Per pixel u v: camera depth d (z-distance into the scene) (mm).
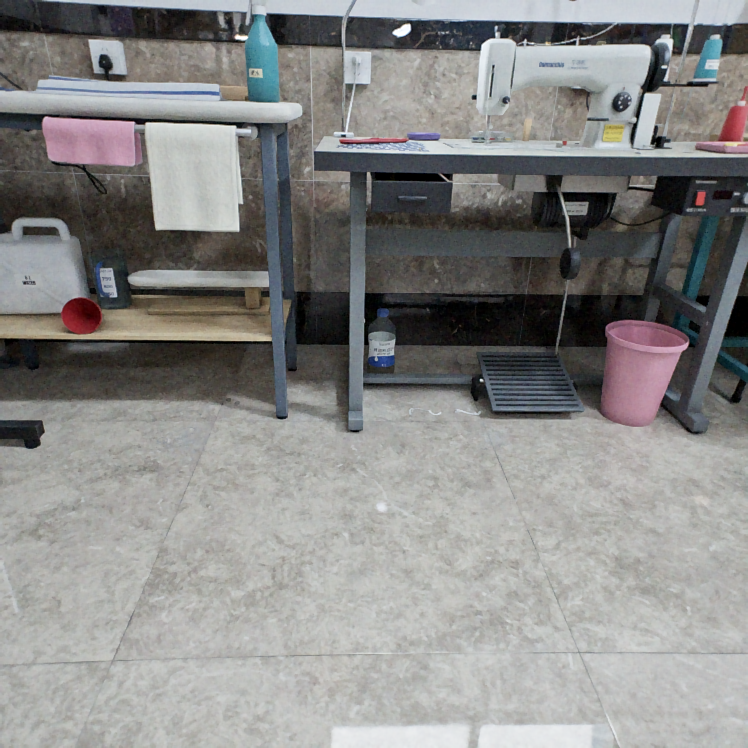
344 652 1008
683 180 1405
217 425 1685
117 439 1606
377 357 1914
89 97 1313
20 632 1036
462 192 2032
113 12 1764
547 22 1816
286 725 892
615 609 1111
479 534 1288
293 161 1968
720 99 1940
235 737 875
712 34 1850
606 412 1776
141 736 875
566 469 1526
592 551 1251
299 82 1867
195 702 923
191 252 2088
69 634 1033
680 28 1838
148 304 1834
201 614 1075
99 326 1651
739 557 1250
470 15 1824
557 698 944
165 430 1654
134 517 1314
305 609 1089
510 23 1812
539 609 1104
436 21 1802
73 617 1065
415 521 1322
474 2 1810
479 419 1754
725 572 1209
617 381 1703
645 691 961
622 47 1454
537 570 1195
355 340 1586
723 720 924
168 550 1222
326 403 1823
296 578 1158
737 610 1121
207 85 1451
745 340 2040
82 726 888
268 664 984
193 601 1101
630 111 1504
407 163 1319
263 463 1516
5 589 1123
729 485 1484
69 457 1523
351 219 1445
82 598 1105
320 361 2113
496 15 1827
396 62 1853
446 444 1622
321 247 2096
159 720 897
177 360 2090
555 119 1943
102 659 989
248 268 2120
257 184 1995
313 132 1931
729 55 1886
